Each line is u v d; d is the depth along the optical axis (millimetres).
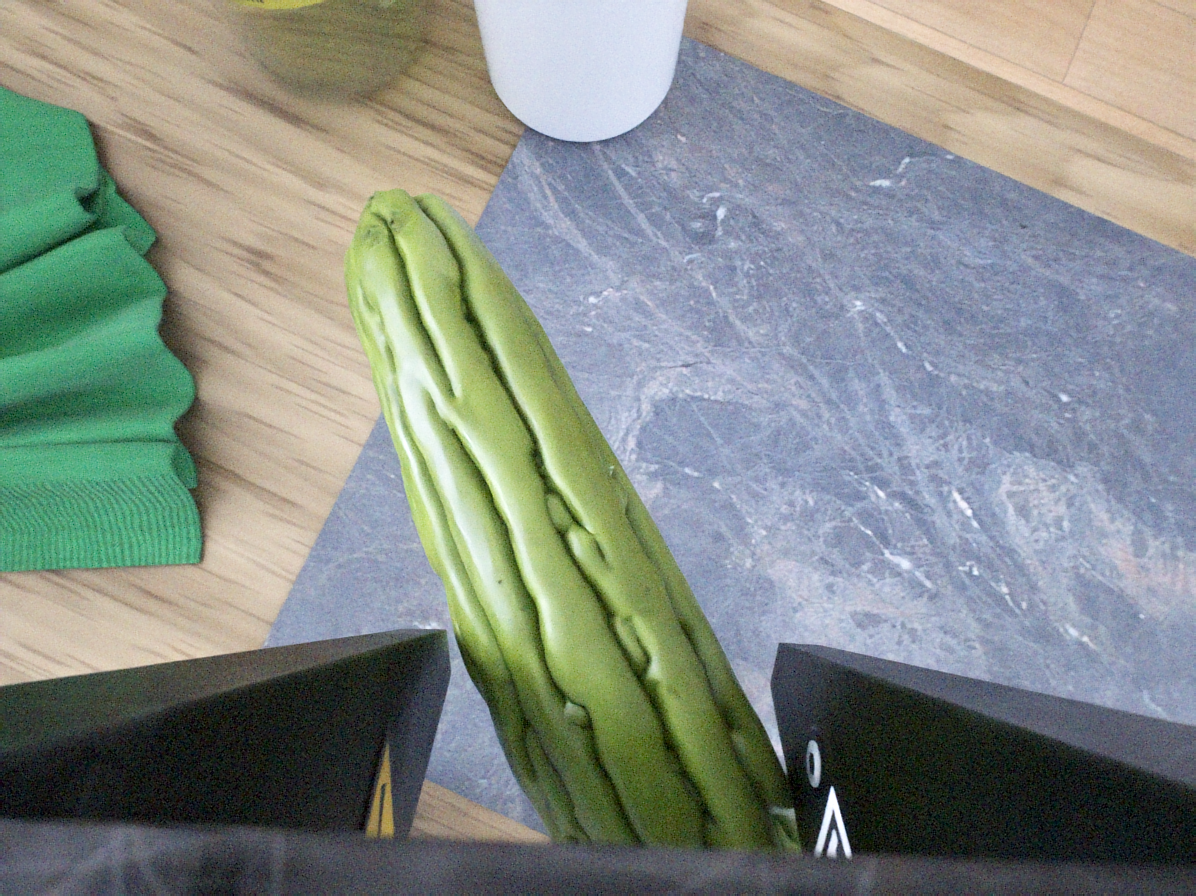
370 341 132
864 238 290
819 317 285
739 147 293
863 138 295
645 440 276
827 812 88
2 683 260
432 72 295
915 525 275
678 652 105
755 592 270
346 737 75
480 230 286
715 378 280
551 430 118
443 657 117
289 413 275
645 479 274
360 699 78
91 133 288
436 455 117
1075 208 294
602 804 98
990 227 292
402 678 94
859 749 79
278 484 272
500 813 257
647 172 291
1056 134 299
